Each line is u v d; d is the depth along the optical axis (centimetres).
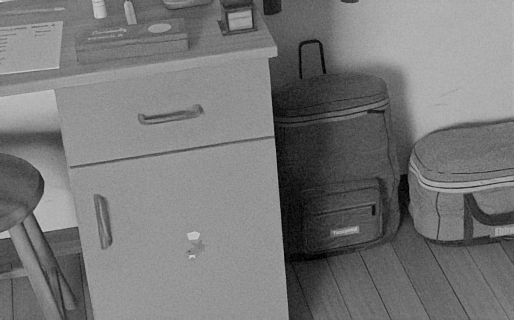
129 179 234.9
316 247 286.6
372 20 288.6
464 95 302.9
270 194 242.3
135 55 225.9
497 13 293.8
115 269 244.0
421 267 287.2
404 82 298.1
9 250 298.7
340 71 293.4
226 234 244.9
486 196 286.6
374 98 277.5
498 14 294.0
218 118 232.2
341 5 285.3
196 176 237.3
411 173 295.2
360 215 284.7
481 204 286.5
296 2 282.8
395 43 292.6
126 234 240.6
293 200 284.1
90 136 229.1
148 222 240.2
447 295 277.4
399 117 302.5
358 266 289.3
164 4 244.4
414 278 283.7
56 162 291.0
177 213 240.5
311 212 281.8
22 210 237.8
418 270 286.3
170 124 230.9
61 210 297.4
